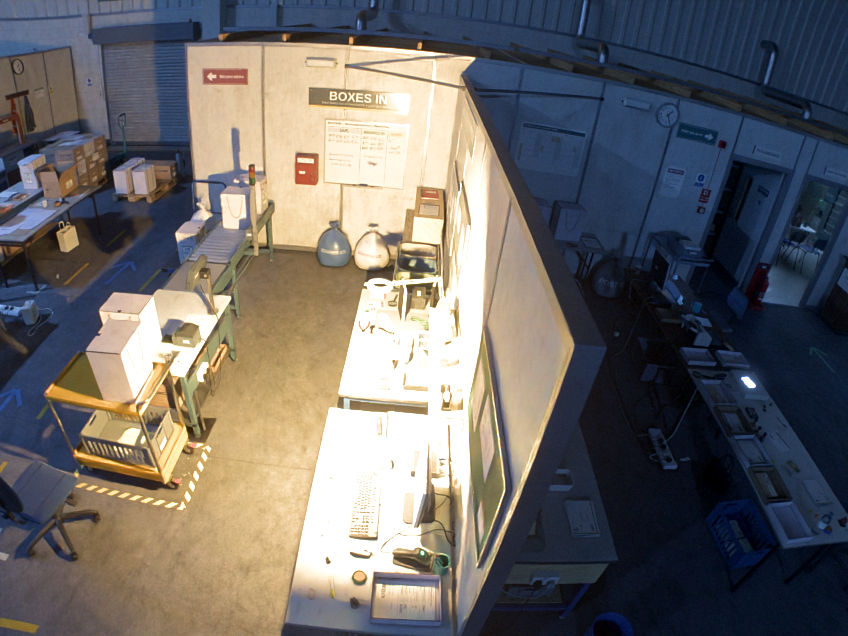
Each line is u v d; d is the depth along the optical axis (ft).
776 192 20.096
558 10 29.676
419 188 20.051
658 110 18.059
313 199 20.673
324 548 7.990
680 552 10.899
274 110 18.538
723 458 13.716
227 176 20.057
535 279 4.922
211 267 15.406
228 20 30.011
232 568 9.615
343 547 8.055
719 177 19.615
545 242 5.092
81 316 16.182
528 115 18.589
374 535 8.246
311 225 21.345
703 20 29.184
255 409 13.693
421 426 10.664
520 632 9.126
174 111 33.357
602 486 12.616
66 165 19.615
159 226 22.873
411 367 11.182
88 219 22.991
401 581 7.616
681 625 9.224
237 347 15.889
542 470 4.376
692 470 13.257
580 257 20.796
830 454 13.989
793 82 31.016
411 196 20.578
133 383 9.401
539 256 4.805
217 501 10.985
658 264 16.554
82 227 22.170
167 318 12.888
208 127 18.845
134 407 9.481
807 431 14.943
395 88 18.104
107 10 28.863
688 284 23.607
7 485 7.114
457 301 11.941
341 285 19.850
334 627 6.824
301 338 16.687
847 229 20.576
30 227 16.408
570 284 4.372
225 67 17.504
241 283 19.207
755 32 29.299
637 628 9.209
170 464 10.879
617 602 9.762
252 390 14.317
